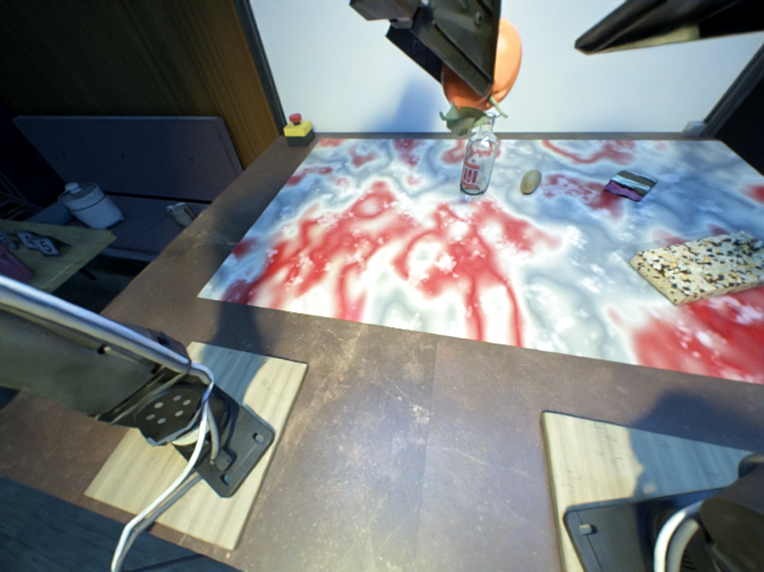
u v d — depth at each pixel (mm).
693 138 690
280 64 805
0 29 1152
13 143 2304
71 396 191
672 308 399
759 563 165
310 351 410
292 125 851
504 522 271
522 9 613
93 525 1007
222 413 332
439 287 463
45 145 1513
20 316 158
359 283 485
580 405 330
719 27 132
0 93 1423
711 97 654
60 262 812
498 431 321
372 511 285
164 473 314
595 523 248
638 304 408
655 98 678
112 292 1780
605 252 478
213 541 272
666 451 285
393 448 320
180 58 1050
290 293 485
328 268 516
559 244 500
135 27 1007
